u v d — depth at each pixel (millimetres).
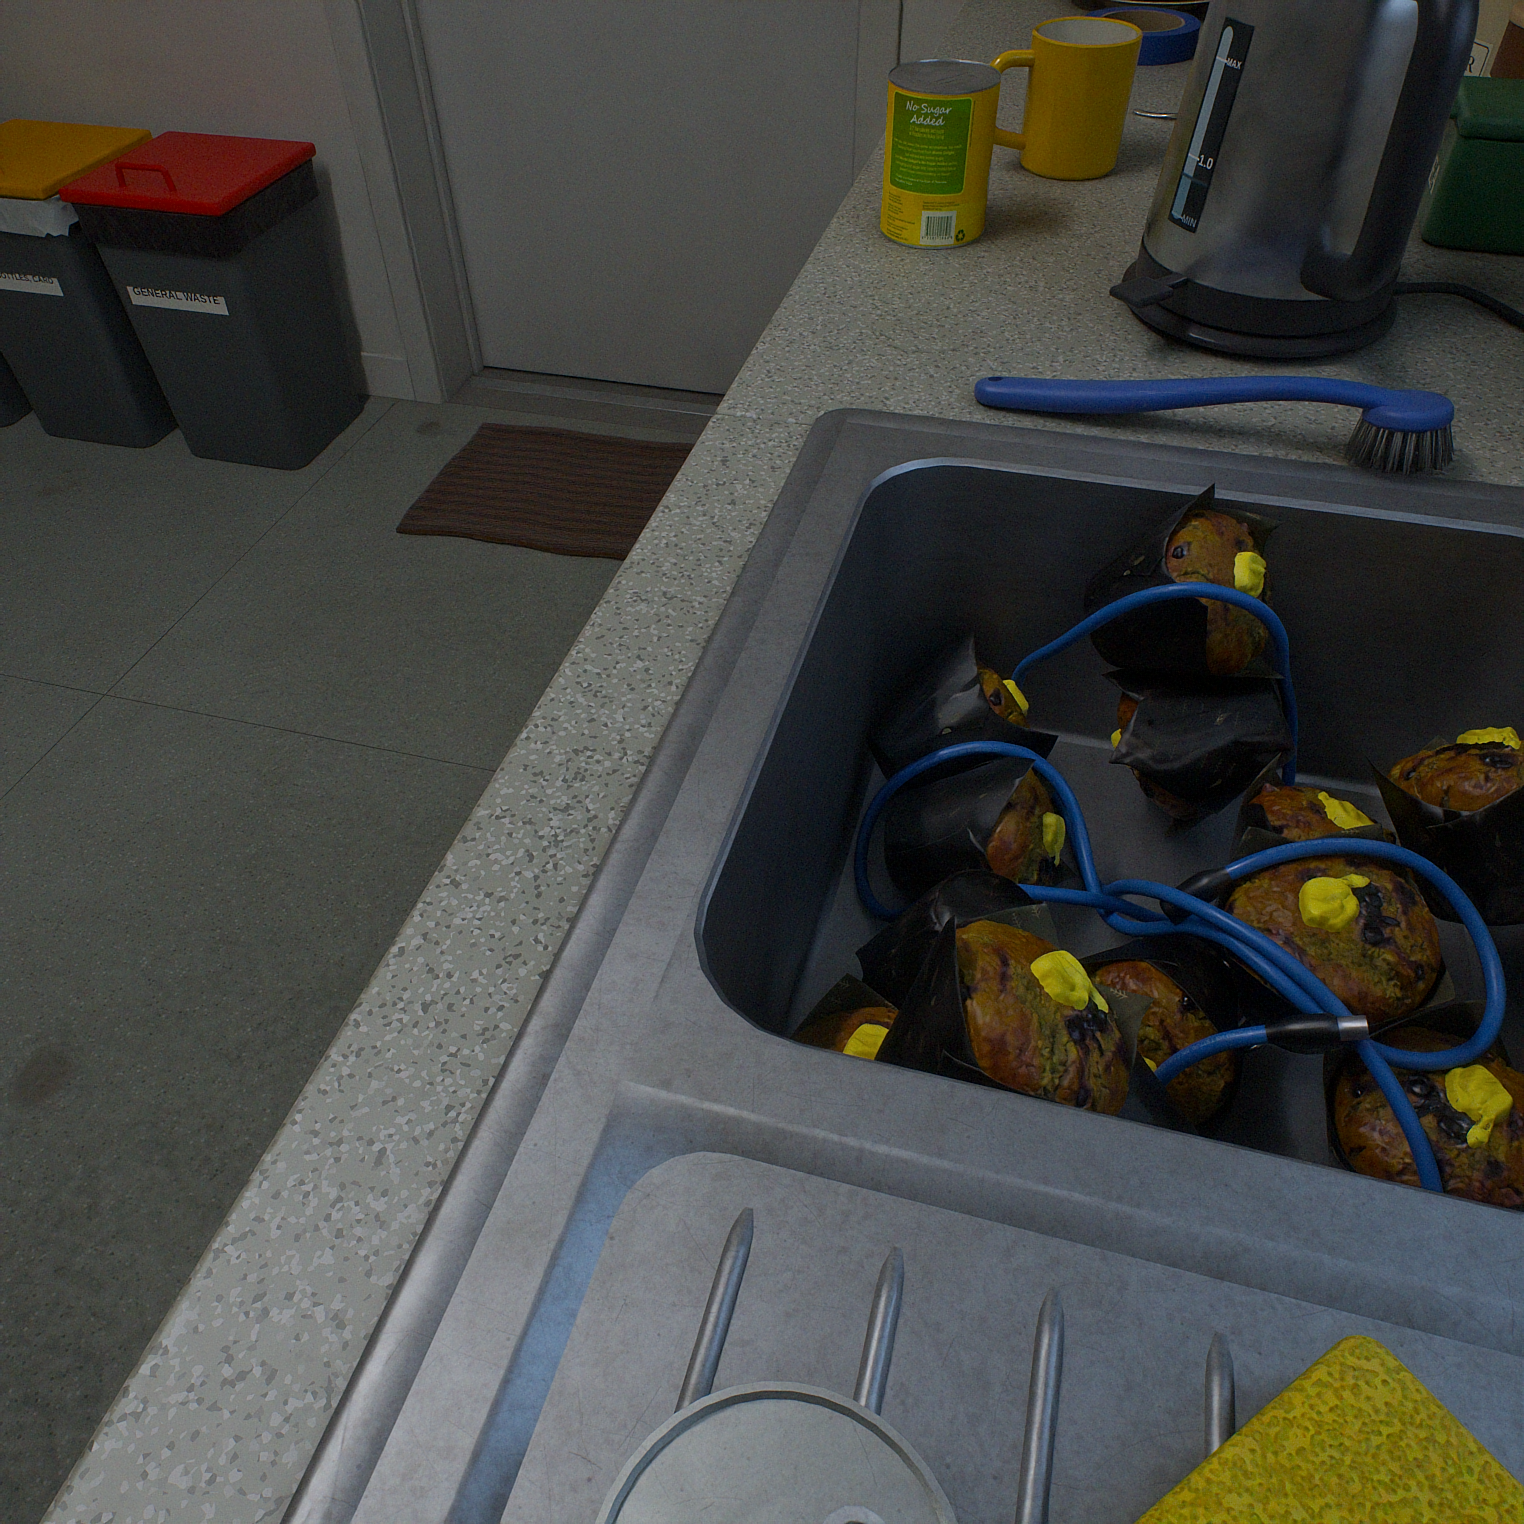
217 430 2346
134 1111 1378
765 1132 370
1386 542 610
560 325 2538
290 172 2148
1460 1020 511
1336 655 657
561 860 451
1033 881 595
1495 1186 454
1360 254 622
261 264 2127
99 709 1877
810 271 829
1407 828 551
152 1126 1364
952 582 694
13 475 2384
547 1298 334
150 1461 309
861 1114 372
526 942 424
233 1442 312
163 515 2269
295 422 2317
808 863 602
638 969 412
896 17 1825
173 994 1492
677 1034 393
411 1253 345
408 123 2236
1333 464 633
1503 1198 453
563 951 417
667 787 472
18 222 2112
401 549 2173
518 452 2395
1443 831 532
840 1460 274
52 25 2222
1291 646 661
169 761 1790
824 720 595
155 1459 309
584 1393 322
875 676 712
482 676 1915
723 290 2385
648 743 496
